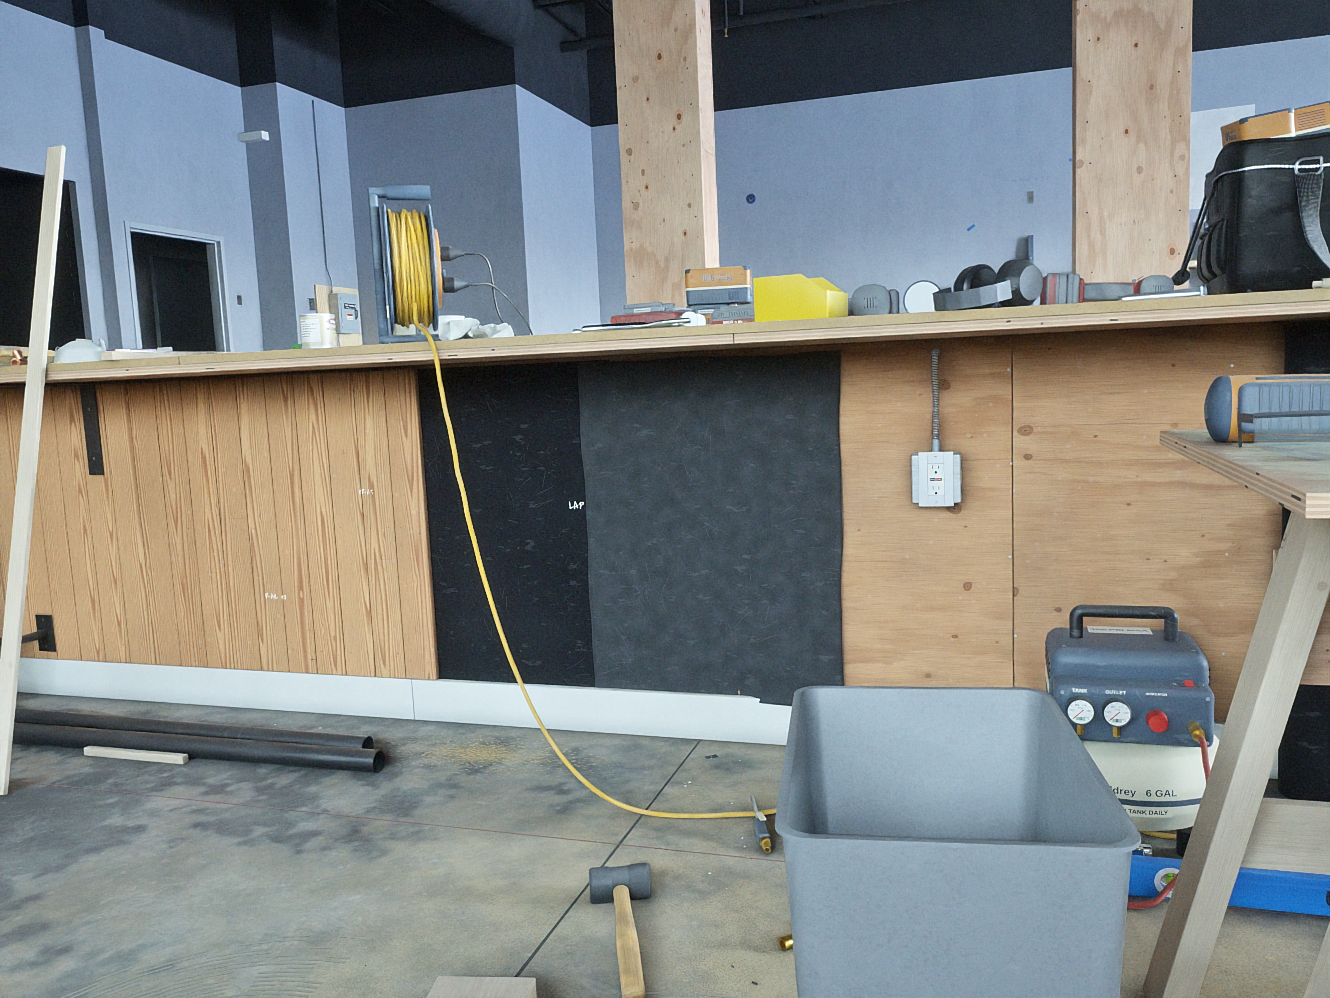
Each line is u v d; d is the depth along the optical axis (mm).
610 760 2326
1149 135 3607
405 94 8921
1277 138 1763
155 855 1945
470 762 2351
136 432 2823
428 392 2553
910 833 1226
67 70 6804
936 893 835
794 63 9523
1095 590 2137
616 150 10140
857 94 9388
